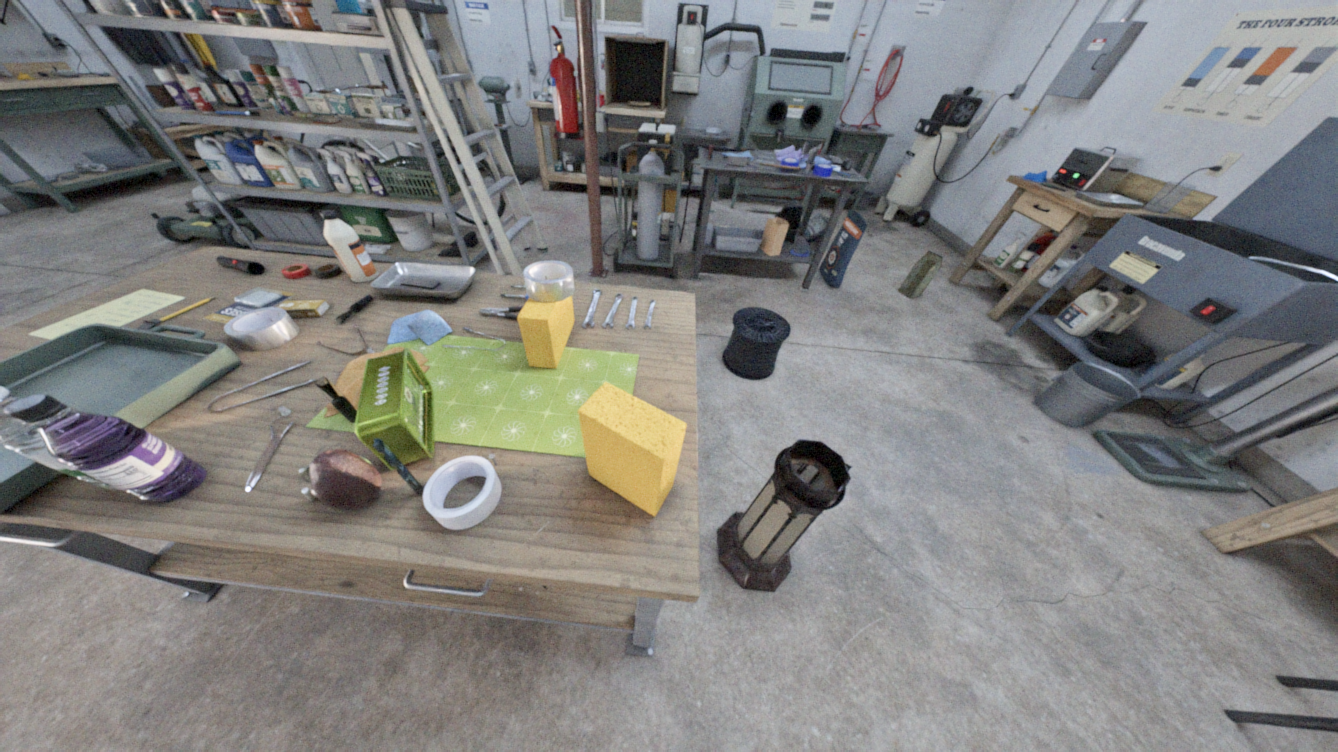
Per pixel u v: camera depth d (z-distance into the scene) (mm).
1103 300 2129
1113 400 1706
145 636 1034
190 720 918
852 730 977
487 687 997
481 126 4329
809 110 3527
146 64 3652
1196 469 1669
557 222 3535
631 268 2906
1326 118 1581
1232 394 1763
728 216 3957
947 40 3454
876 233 3839
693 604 1176
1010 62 3230
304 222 2554
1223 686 1098
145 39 3353
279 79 2186
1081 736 995
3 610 1059
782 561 1241
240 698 952
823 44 3552
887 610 1197
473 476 577
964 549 1364
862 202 4351
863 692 1037
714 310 2511
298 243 2700
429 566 481
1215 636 1197
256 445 595
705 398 1873
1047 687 1071
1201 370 1760
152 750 877
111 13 1826
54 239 2697
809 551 1324
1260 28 1825
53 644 1010
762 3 3390
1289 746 1006
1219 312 1534
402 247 2753
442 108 1949
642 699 998
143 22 1789
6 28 2887
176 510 511
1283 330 1495
